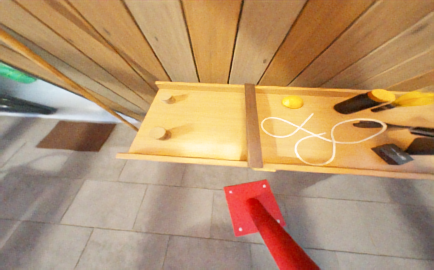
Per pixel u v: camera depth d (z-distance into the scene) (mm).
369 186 891
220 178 926
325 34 262
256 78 424
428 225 773
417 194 863
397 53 294
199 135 356
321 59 326
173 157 287
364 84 417
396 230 761
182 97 437
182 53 337
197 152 329
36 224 788
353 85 427
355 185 895
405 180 911
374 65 335
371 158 318
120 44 322
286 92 427
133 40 307
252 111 344
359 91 399
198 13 238
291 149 332
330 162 313
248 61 350
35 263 695
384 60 317
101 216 808
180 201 849
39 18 268
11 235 760
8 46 354
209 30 270
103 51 349
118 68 420
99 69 432
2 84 1508
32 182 919
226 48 313
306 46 292
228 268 681
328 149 331
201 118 388
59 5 240
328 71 368
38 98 1378
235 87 417
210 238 749
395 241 734
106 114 1247
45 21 274
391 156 301
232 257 703
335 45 284
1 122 1209
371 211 812
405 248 718
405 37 257
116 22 266
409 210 814
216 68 388
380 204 832
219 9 229
